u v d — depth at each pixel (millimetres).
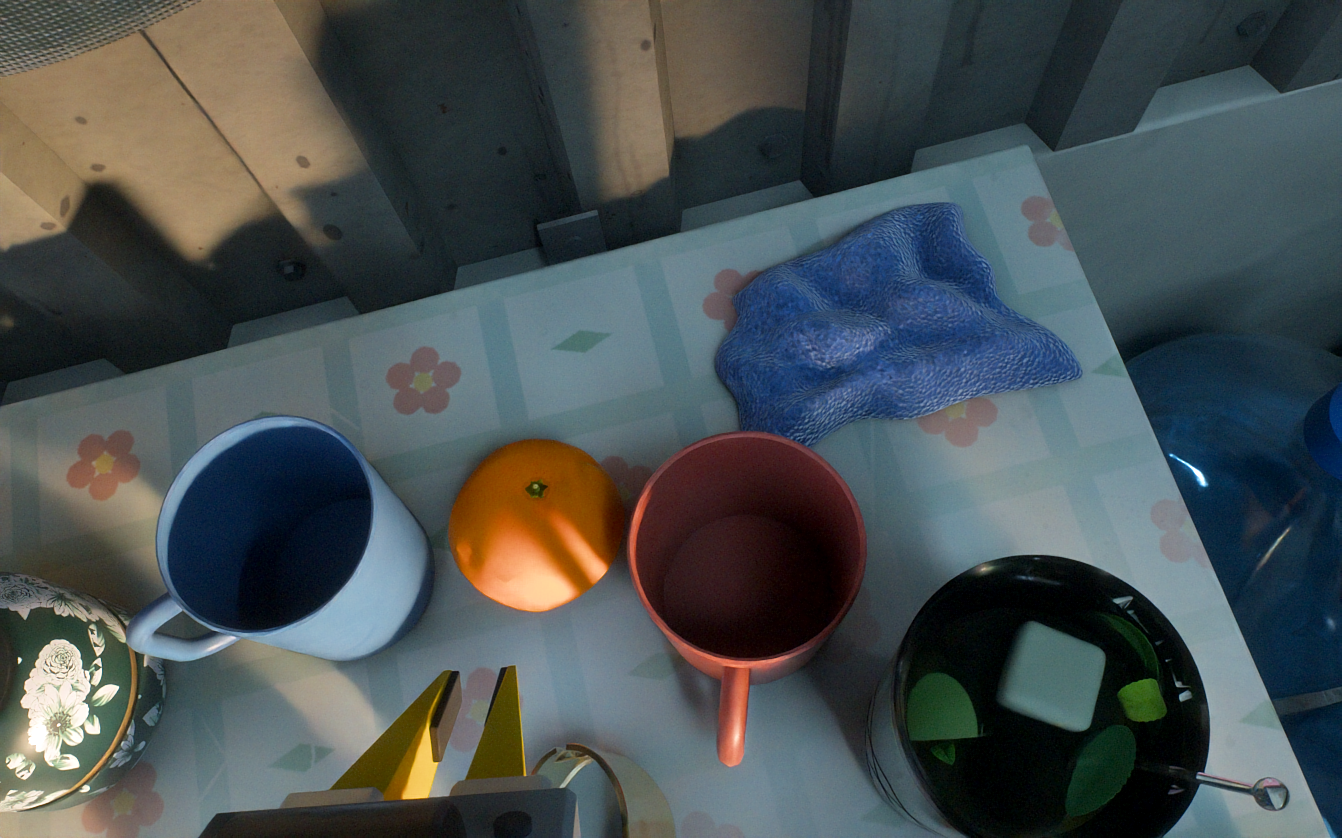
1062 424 454
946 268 471
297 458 420
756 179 564
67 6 217
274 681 446
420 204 510
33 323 530
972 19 485
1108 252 703
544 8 388
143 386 499
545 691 435
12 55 224
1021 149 501
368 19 402
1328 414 618
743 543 444
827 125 507
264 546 447
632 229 539
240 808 429
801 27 463
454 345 492
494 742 220
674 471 376
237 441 393
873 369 449
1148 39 494
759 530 446
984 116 560
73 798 408
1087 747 280
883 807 409
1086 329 468
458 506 422
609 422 472
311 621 363
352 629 395
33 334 539
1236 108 571
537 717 432
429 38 418
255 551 441
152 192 462
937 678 289
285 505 446
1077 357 464
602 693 433
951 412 460
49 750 371
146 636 381
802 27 463
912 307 451
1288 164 647
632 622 441
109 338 518
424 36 416
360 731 436
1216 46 552
